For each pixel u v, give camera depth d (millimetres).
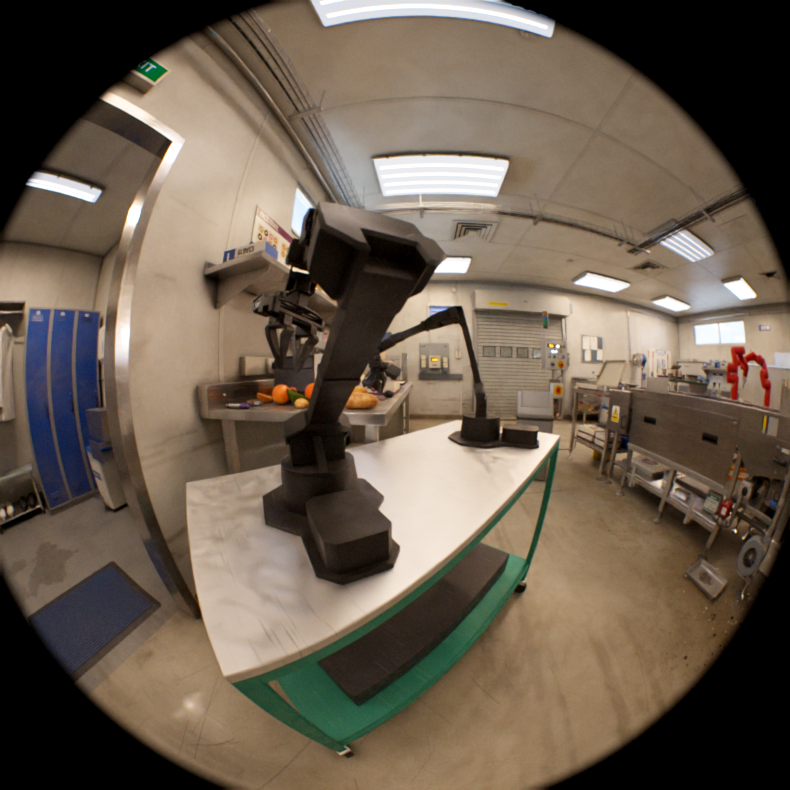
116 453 531
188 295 764
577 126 664
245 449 1195
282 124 957
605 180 1110
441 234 2946
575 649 457
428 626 526
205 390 859
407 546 294
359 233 130
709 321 2460
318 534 247
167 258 613
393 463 604
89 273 1179
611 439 1862
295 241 314
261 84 519
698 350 3073
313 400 290
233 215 899
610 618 518
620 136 506
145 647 335
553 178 1406
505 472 514
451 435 824
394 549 277
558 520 1397
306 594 205
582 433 2334
